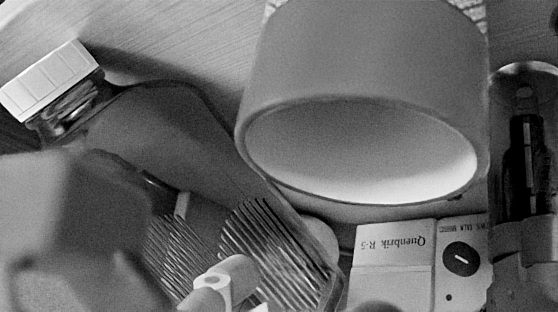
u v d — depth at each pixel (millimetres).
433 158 174
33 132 412
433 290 422
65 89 249
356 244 498
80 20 260
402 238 462
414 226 458
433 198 167
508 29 214
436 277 421
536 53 225
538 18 205
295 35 131
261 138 168
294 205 486
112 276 83
